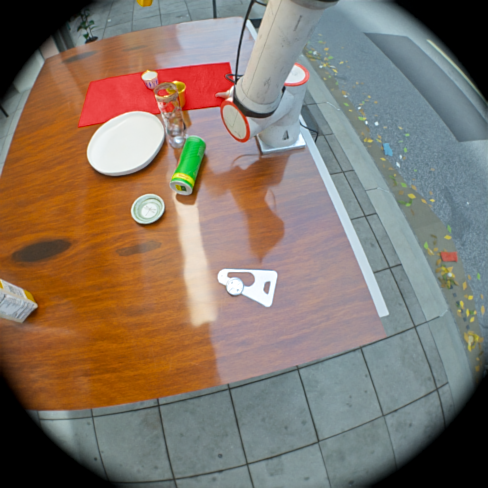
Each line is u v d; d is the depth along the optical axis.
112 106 0.895
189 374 0.545
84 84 0.966
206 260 0.655
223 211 0.716
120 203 0.723
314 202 0.733
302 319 0.598
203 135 0.835
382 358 1.336
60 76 1.004
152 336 0.577
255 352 0.567
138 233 0.684
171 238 0.680
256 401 1.250
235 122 0.625
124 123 0.843
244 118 0.583
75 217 0.703
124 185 0.749
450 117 2.373
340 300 0.617
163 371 0.546
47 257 0.650
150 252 0.662
